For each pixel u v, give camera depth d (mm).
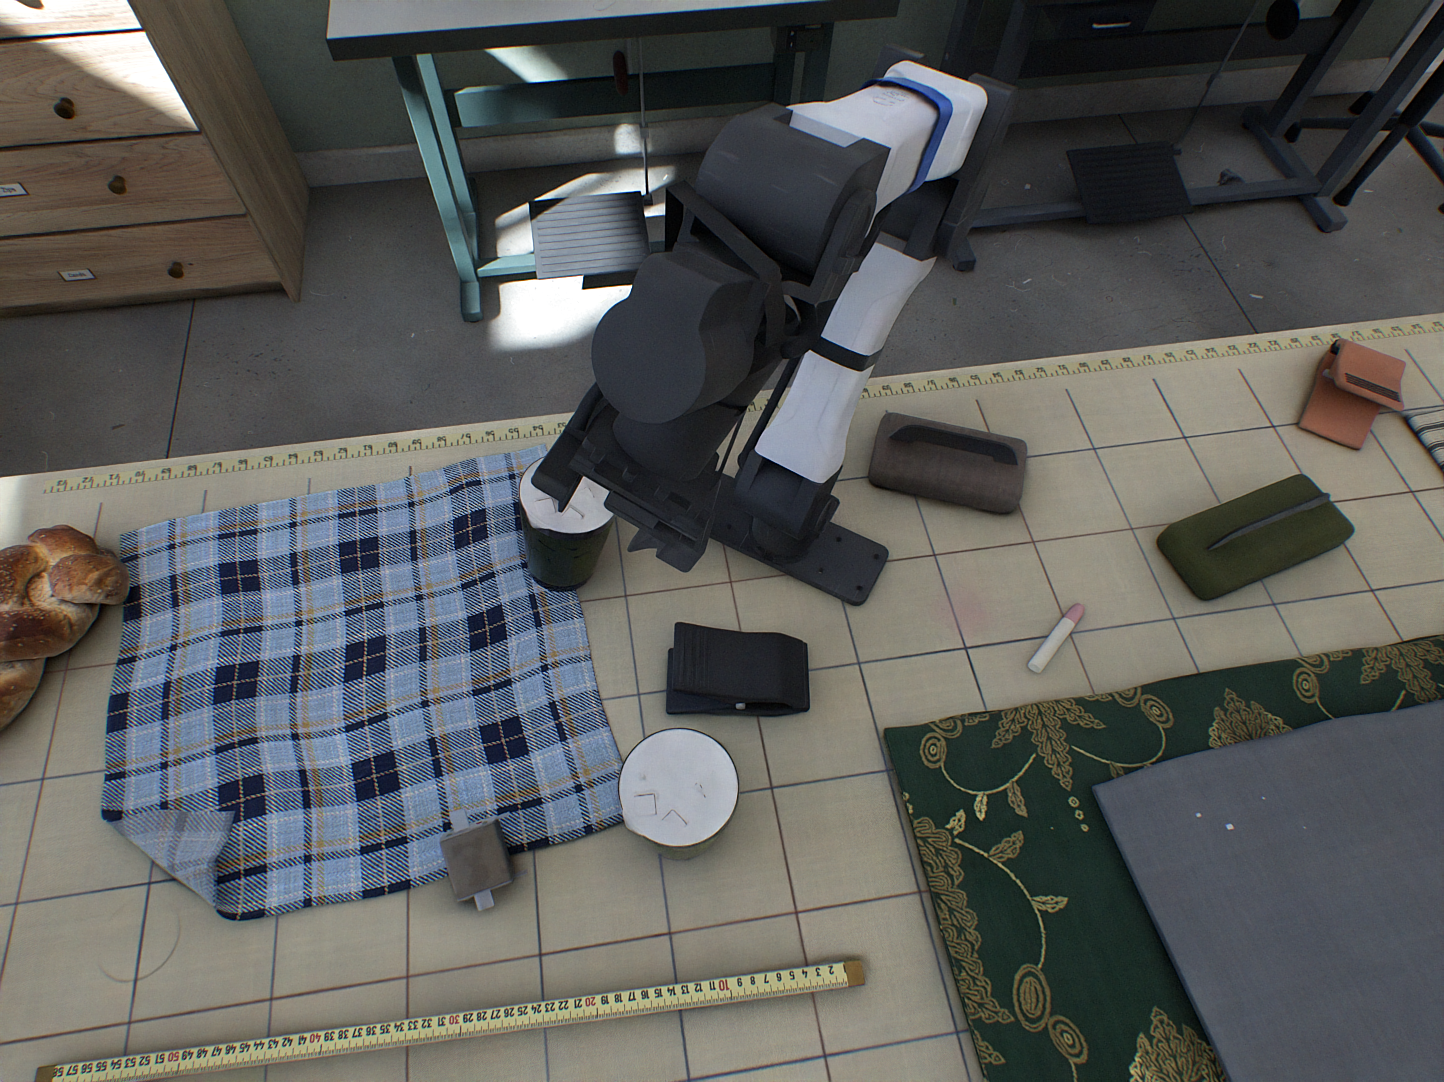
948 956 686
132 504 889
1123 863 708
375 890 708
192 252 2015
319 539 870
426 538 872
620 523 884
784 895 710
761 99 2170
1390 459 932
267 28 2066
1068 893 699
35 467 1958
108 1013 664
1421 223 2400
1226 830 709
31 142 1734
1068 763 751
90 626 822
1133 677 807
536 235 2149
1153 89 2573
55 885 709
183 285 2092
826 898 710
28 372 2094
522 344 2152
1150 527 887
